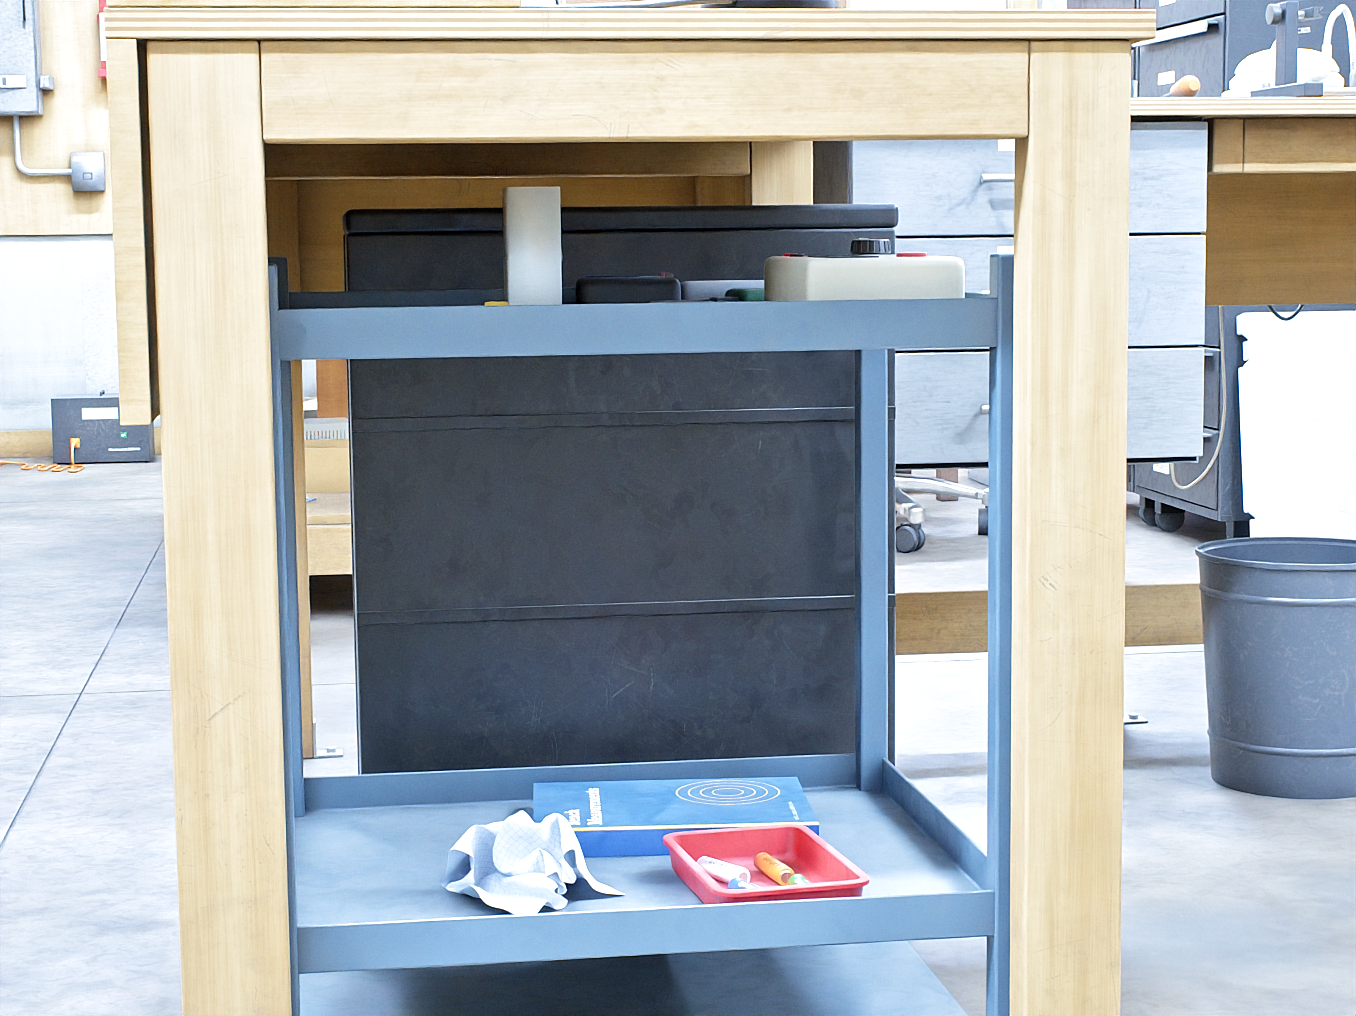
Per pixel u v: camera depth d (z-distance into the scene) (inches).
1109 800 64.73
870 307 64.52
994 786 66.65
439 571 84.79
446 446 84.31
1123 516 63.85
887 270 65.79
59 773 126.82
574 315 63.40
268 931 61.84
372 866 74.72
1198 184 108.48
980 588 132.89
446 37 59.69
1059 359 63.09
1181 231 108.63
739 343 64.12
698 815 77.15
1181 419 109.66
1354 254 136.37
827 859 71.48
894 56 61.52
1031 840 64.54
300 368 127.14
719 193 129.24
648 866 74.35
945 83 61.79
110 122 58.77
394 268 83.33
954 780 122.90
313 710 142.74
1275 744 118.03
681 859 70.99
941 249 107.12
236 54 59.16
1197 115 107.68
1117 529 63.86
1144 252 108.49
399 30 59.50
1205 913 98.78
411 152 101.15
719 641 86.55
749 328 64.12
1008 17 61.66
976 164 106.90
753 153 103.24
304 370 311.05
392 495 84.24
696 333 63.93
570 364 84.60
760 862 72.58
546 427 84.74
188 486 60.23
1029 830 64.50
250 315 59.95
